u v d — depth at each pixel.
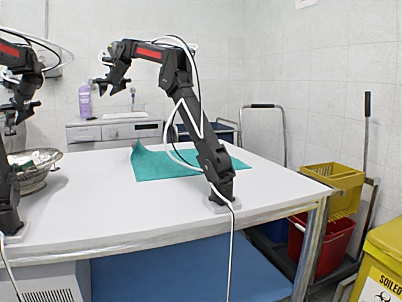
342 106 1.305
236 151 1.291
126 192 0.784
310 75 1.511
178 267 1.136
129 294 0.949
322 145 1.485
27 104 0.670
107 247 0.570
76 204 0.687
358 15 1.097
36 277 0.652
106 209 0.668
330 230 1.295
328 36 1.318
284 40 1.697
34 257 0.504
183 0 1.967
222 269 1.124
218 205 0.670
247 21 2.129
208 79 2.215
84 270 0.894
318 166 1.217
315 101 1.501
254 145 2.252
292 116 1.729
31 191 0.738
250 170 1.000
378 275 0.754
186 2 1.980
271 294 0.954
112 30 1.838
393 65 0.972
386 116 1.050
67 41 1.731
